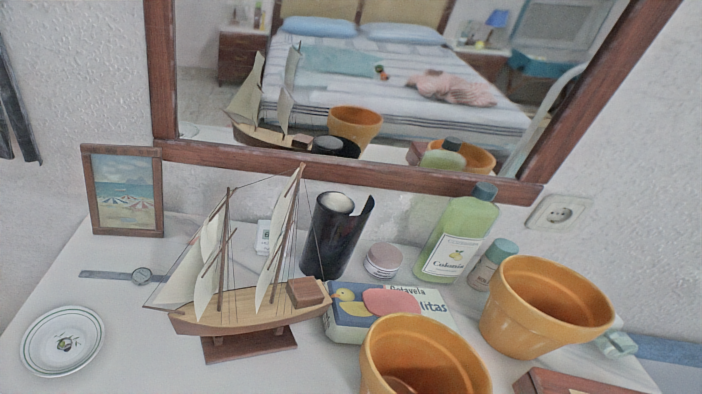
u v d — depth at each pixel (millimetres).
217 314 549
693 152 604
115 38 649
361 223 621
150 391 533
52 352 567
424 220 773
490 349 609
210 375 555
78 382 539
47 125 786
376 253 706
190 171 797
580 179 663
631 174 643
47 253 1057
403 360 535
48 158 841
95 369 555
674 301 792
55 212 947
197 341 598
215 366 566
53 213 950
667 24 509
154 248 759
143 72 678
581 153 635
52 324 598
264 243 742
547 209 701
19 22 660
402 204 758
